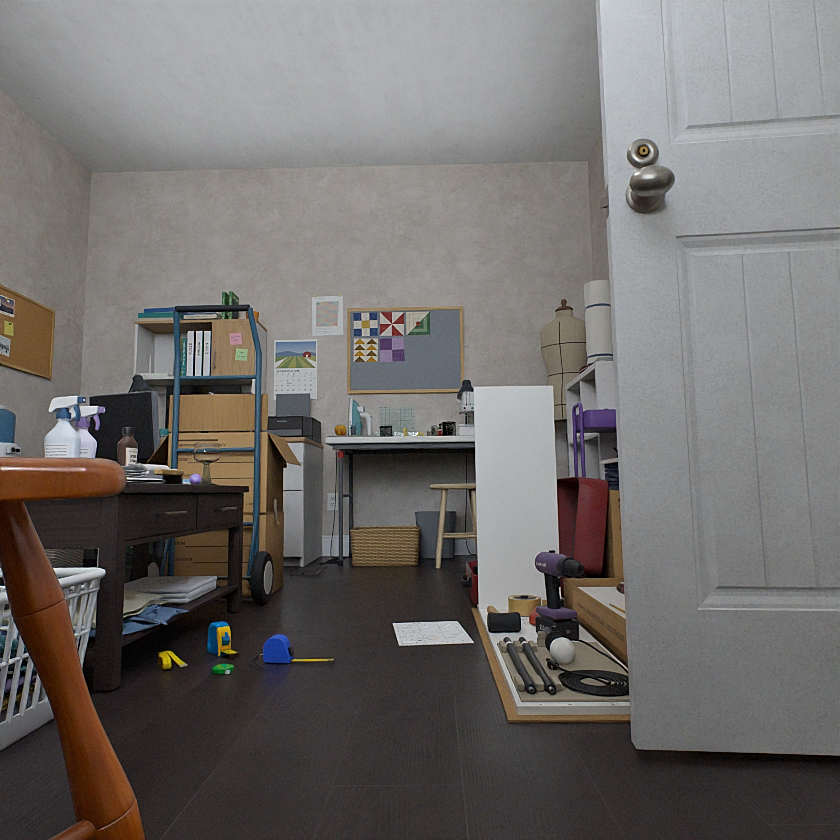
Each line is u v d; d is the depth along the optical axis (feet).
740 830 2.551
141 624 5.124
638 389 3.459
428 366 14.085
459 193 14.595
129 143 13.656
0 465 1.468
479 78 11.643
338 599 8.155
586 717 3.790
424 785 2.975
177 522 5.639
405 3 9.831
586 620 6.285
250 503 8.388
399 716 3.890
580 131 13.409
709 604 3.307
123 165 14.565
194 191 14.754
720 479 3.376
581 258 14.351
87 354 14.369
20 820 2.699
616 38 3.698
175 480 5.913
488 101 12.335
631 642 3.320
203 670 4.956
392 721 3.807
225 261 14.542
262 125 13.048
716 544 3.342
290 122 12.954
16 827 2.643
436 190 14.617
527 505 7.140
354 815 2.707
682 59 3.663
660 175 3.337
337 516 13.821
